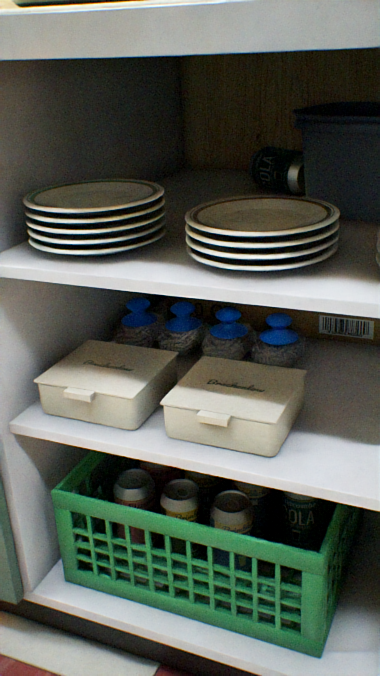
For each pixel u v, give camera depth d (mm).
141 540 1074
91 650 1093
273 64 1213
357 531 1102
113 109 1081
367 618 965
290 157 1054
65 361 974
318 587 857
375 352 1076
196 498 1021
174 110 1279
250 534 1001
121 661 1071
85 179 1031
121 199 854
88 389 894
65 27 606
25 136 891
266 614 978
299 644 910
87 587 1039
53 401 927
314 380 1000
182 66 1278
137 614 989
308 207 808
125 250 853
